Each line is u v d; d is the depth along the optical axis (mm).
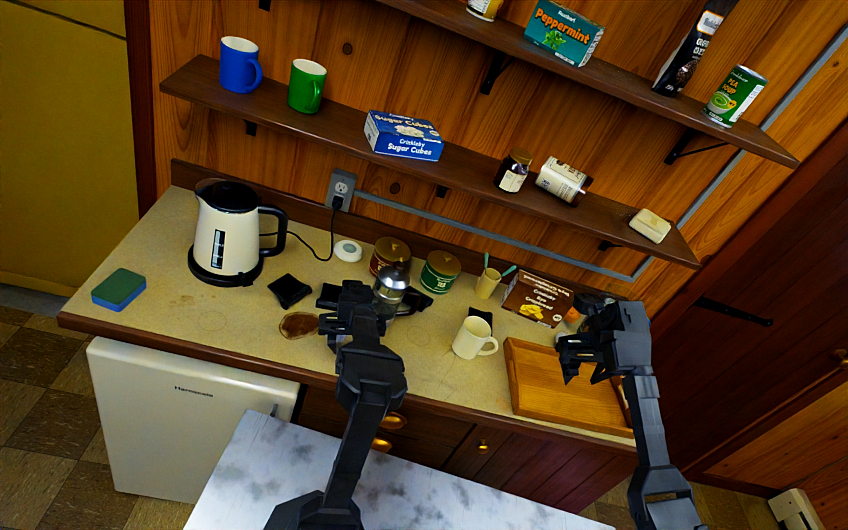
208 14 1088
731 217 1400
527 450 1296
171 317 1056
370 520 948
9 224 1739
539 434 1200
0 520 1405
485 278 1433
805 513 2315
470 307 1393
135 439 1294
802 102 1174
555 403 1256
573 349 830
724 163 1288
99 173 1603
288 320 1161
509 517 1054
